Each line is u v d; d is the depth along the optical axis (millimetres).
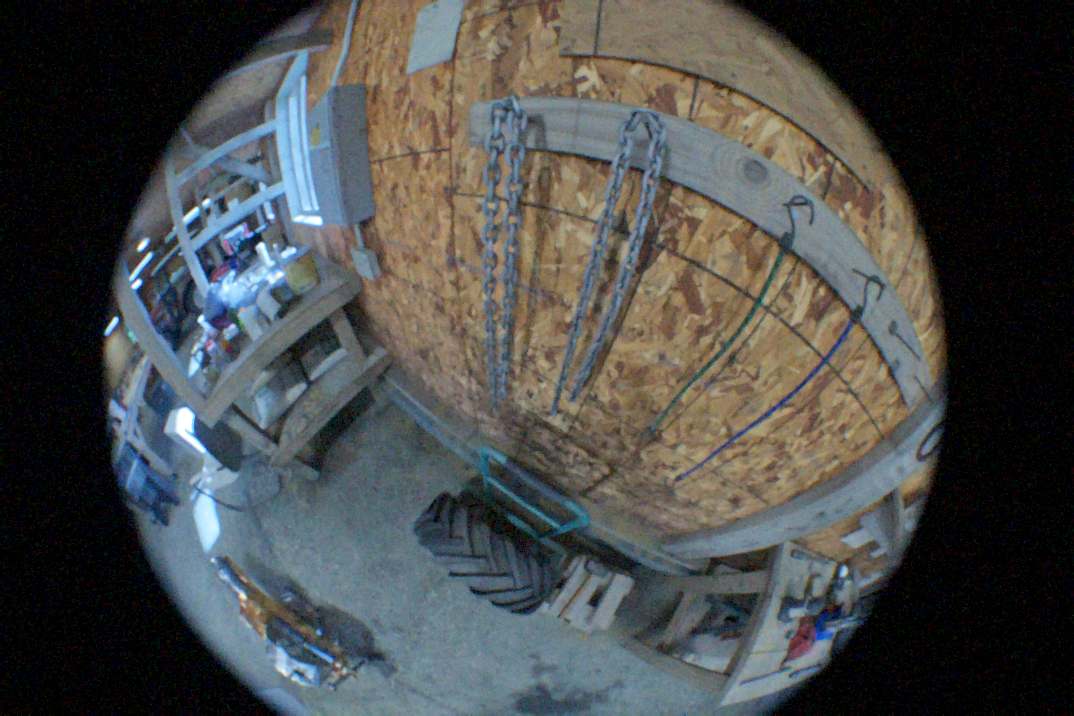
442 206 450
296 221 1108
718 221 214
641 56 95
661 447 547
